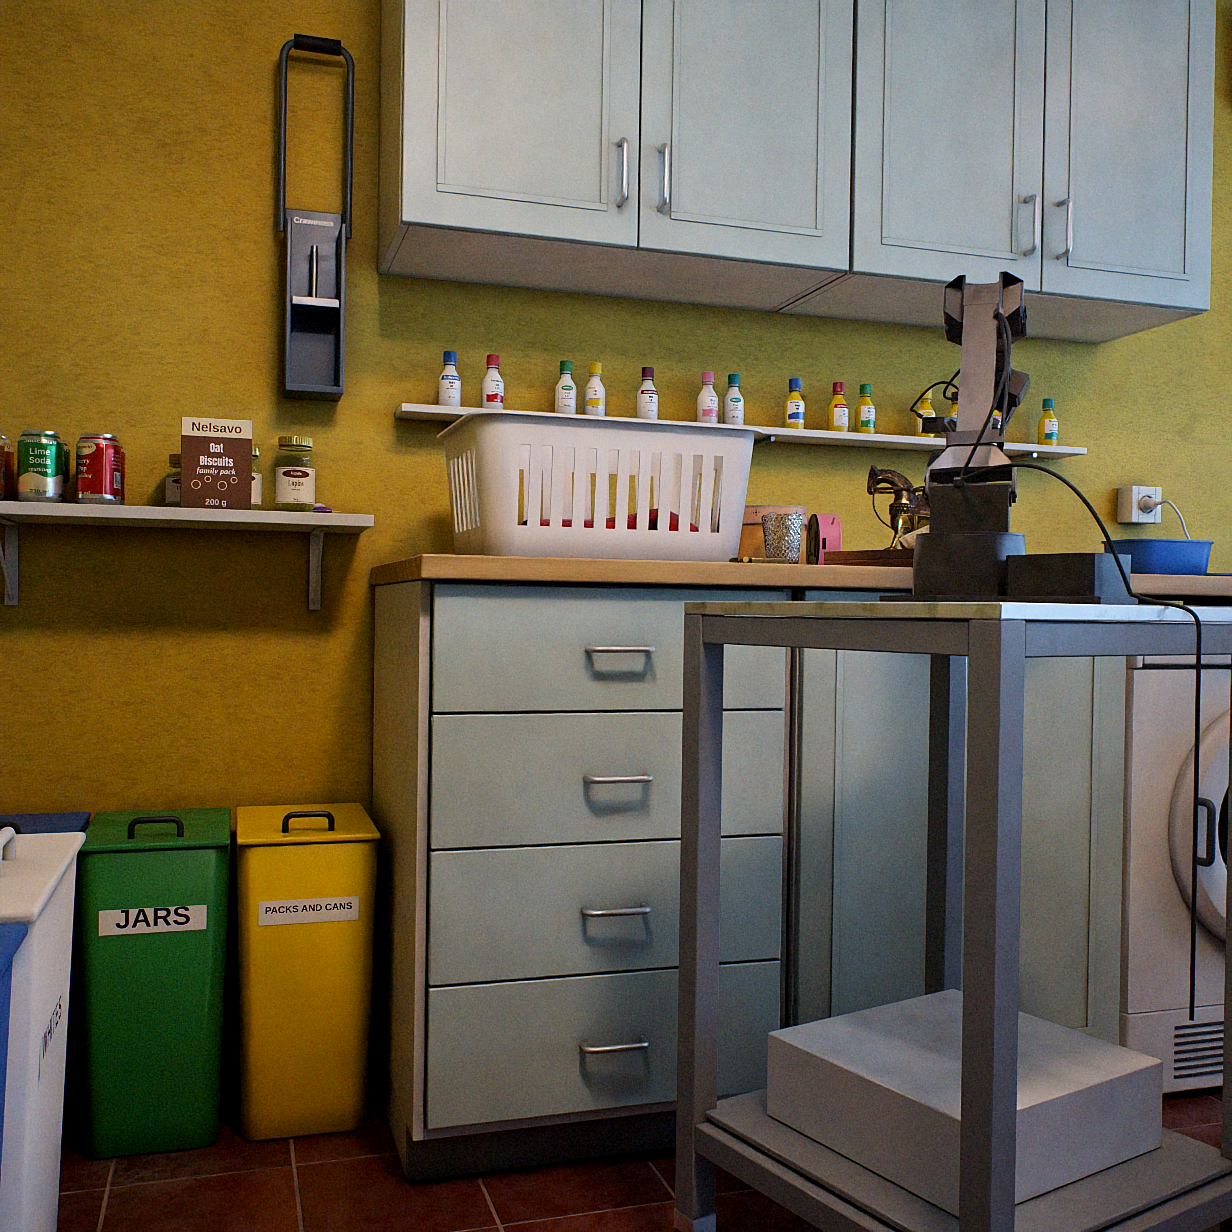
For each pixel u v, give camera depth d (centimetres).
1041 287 229.8
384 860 203.5
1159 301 237.8
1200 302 240.8
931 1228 120.1
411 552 226.1
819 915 186.1
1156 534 277.4
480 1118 170.5
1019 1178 125.1
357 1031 190.4
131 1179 174.0
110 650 210.5
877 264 218.9
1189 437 279.9
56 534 207.7
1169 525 278.5
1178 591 203.2
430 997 168.1
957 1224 121.0
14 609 205.9
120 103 209.8
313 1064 188.4
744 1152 139.2
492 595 170.0
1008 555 132.5
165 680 213.3
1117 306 239.0
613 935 176.1
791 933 187.2
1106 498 273.1
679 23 206.5
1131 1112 135.7
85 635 209.3
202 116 213.9
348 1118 190.4
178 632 213.9
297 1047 187.6
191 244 213.6
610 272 220.2
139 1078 180.8
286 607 219.4
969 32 224.0
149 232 211.5
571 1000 174.3
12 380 205.3
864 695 187.9
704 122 208.4
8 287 204.9
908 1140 127.5
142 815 202.8
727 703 181.0
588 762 174.6
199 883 182.2
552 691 172.8
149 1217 163.3
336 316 220.5
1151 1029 205.9
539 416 182.0
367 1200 168.9
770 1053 145.9
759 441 244.2
